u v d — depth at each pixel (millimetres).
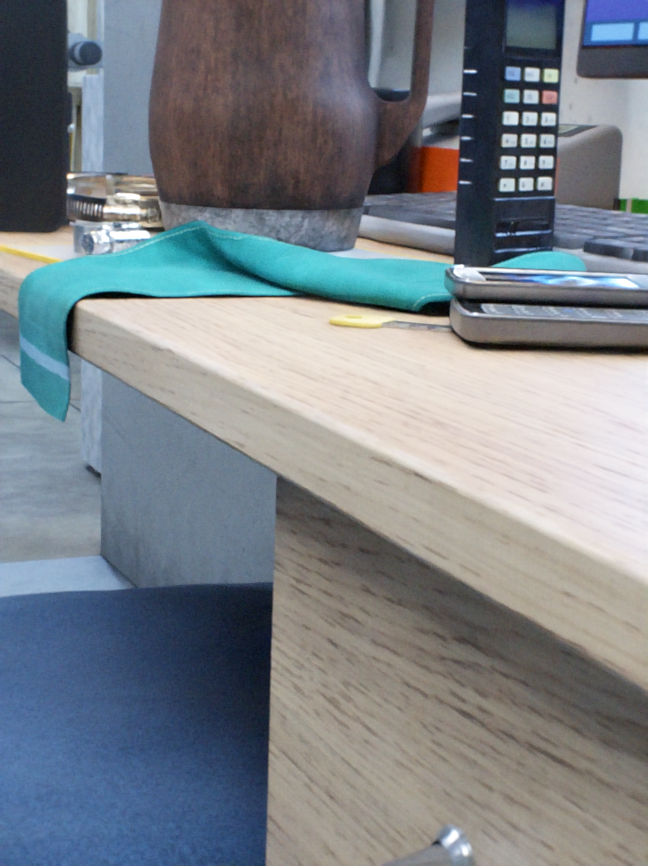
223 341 597
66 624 1115
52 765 884
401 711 469
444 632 442
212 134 892
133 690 996
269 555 2243
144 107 2642
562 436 444
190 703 980
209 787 874
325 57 898
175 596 1183
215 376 543
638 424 464
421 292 687
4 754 895
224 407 536
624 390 520
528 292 626
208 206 908
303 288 731
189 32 898
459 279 632
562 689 387
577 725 381
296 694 544
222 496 2401
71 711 959
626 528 348
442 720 446
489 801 423
